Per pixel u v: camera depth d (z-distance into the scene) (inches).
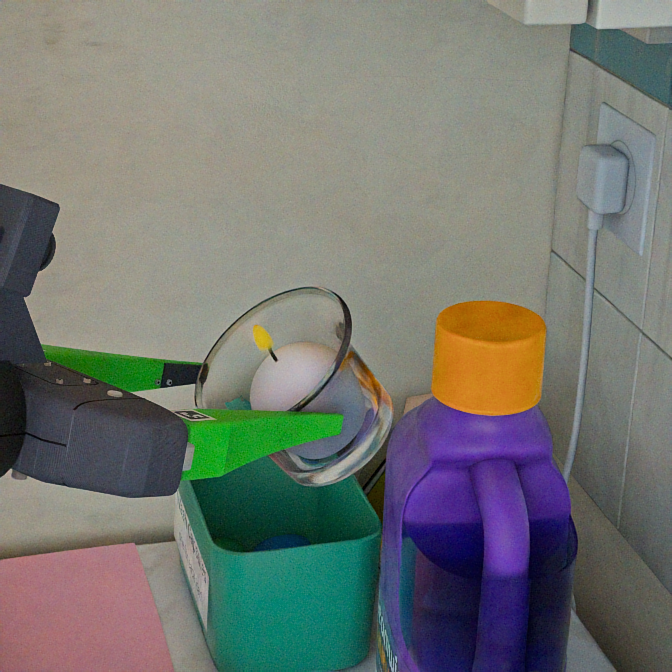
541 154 44.92
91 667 38.89
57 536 45.70
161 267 43.18
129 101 41.06
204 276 43.63
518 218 45.56
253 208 43.21
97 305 43.13
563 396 45.97
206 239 43.21
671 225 38.47
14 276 21.75
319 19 41.55
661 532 40.39
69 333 43.24
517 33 43.22
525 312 31.75
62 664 38.97
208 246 43.30
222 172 42.54
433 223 44.88
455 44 42.86
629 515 42.20
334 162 43.31
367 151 43.44
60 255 42.26
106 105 40.94
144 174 41.97
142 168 41.89
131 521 46.16
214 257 43.49
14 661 39.02
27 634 40.10
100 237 42.36
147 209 42.39
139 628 40.49
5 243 21.71
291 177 43.14
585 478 44.89
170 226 42.77
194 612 41.29
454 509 31.87
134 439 21.88
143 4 40.14
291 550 36.96
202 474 23.15
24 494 44.86
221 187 42.71
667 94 38.12
